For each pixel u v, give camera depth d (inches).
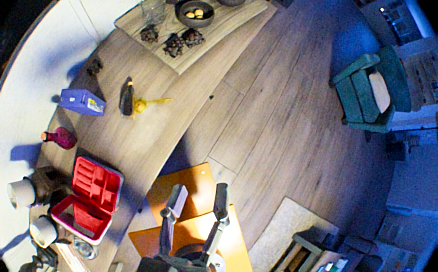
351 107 47.18
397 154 63.79
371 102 37.91
